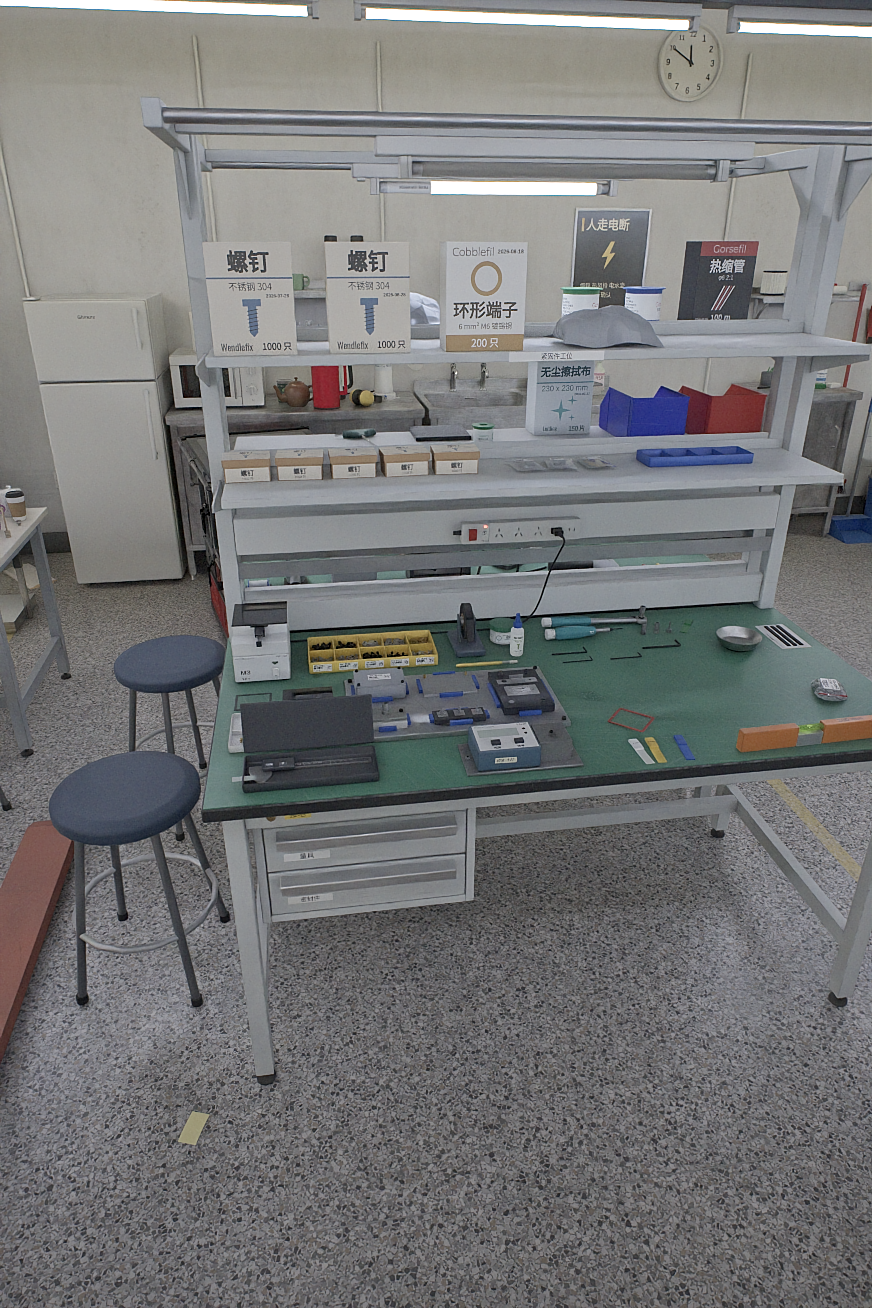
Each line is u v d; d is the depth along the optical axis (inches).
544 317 194.79
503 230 185.52
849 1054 77.20
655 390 206.19
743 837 105.23
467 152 60.08
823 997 83.00
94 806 75.16
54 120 164.74
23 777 116.99
